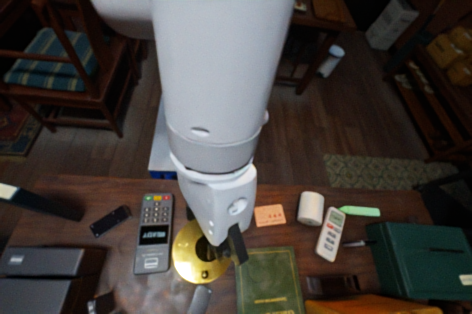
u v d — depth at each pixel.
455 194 1.774
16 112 1.485
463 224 1.413
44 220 0.517
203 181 0.157
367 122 2.028
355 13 2.683
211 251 0.252
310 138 1.814
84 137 1.483
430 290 0.501
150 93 1.770
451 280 0.521
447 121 1.785
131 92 1.743
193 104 0.112
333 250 0.576
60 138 1.451
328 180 1.637
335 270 0.570
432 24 2.235
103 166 1.405
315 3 1.446
